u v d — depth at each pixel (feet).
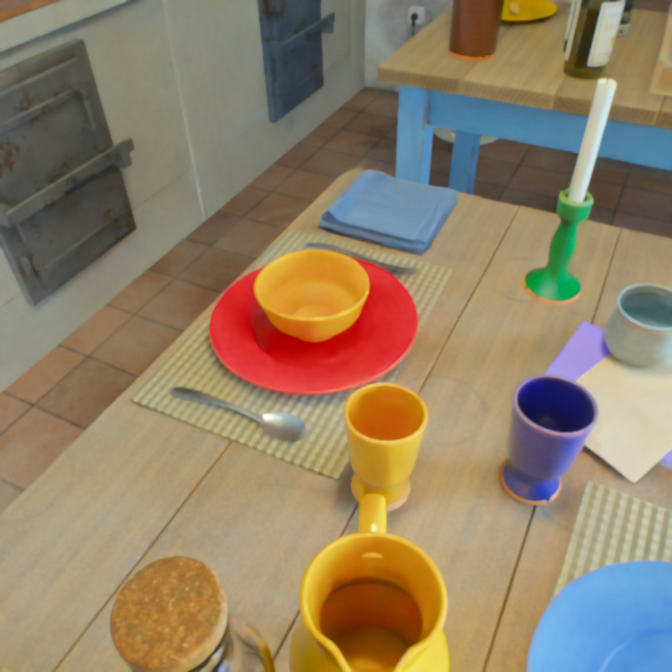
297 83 8.841
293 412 2.480
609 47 3.553
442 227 3.455
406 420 2.095
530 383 2.059
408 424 2.096
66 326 6.473
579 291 2.983
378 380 2.597
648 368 2.577
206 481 2.271
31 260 5.620
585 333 2.756
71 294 6.403
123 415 2.510
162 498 2.223
